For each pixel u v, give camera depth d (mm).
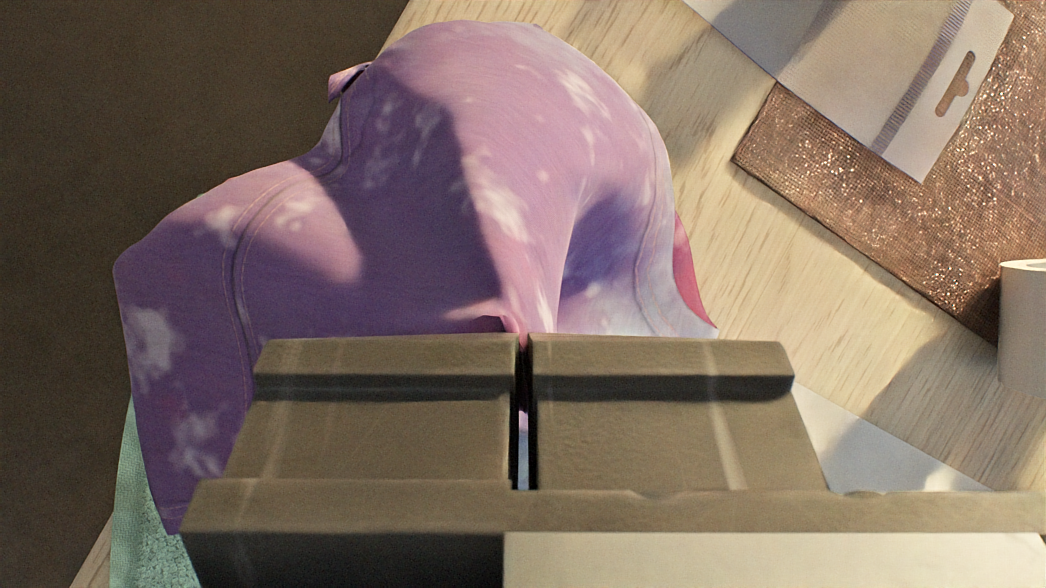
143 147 1022
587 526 59
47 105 994
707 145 312
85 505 1041
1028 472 359
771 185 318
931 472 347
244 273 222
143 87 1016
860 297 333
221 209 234
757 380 75
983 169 339
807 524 59
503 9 291
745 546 58
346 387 76
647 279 303
